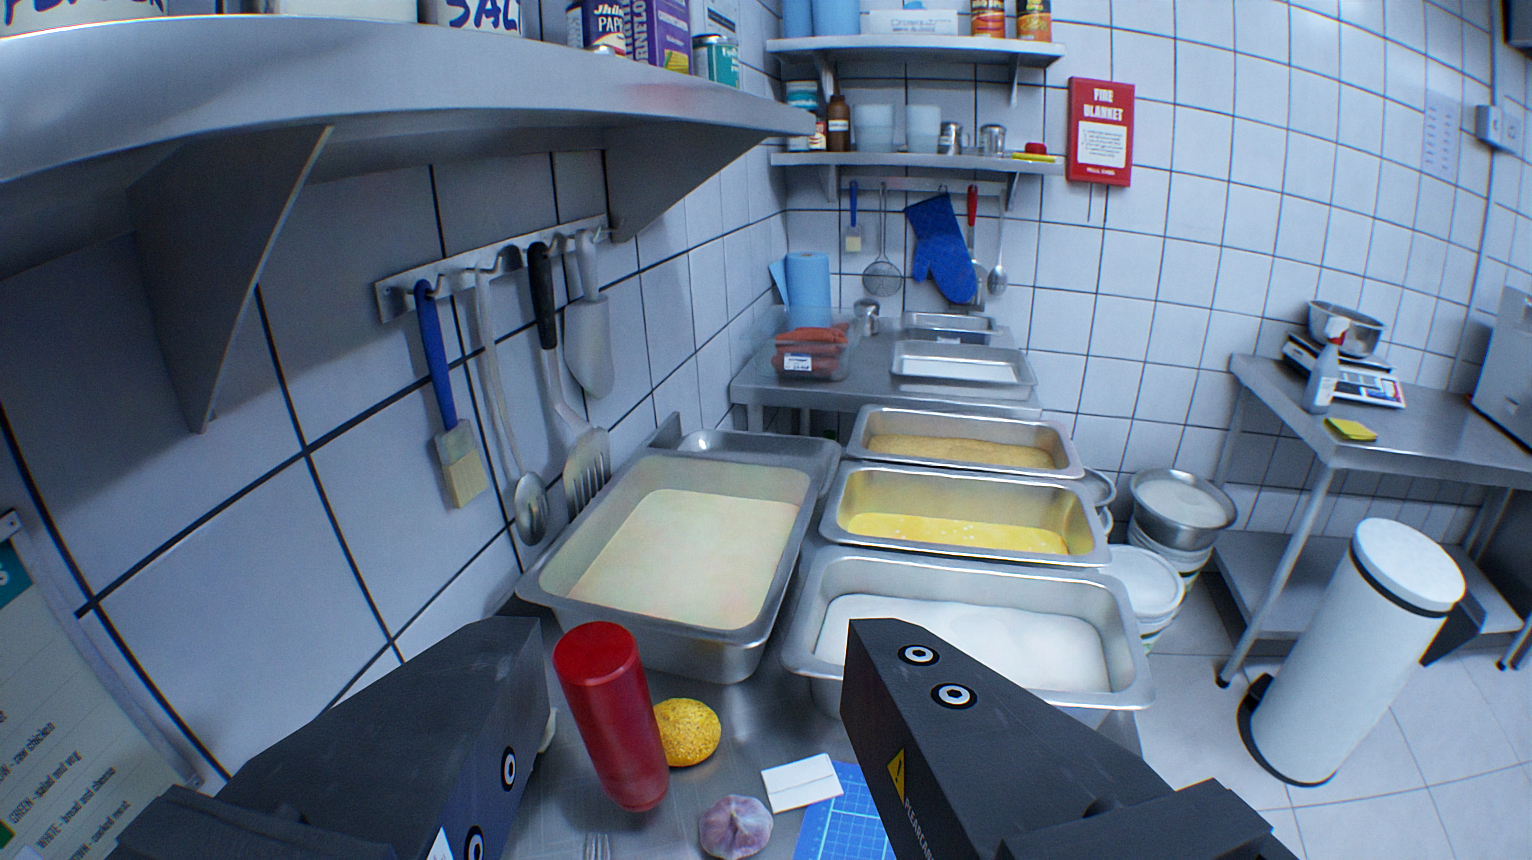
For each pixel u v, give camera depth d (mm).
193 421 268
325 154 346
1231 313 1447
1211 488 1581
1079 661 485
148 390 246
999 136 1345
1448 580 702
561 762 481
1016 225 1567
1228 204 1313
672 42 543
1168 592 1334
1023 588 545
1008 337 1590
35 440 171
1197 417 1623
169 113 80
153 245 211
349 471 420
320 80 118
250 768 57
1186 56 1167
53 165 56
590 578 654
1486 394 978
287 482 361
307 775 59
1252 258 1350
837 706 497
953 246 1594
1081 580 524
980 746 78
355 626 427
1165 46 1178
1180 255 1435
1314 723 952
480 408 580
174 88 79
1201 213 1357
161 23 69
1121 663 443
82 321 195
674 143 706
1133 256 1489
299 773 59
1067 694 405
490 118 438
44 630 167
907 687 96
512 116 453
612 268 810
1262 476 1616
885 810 90
